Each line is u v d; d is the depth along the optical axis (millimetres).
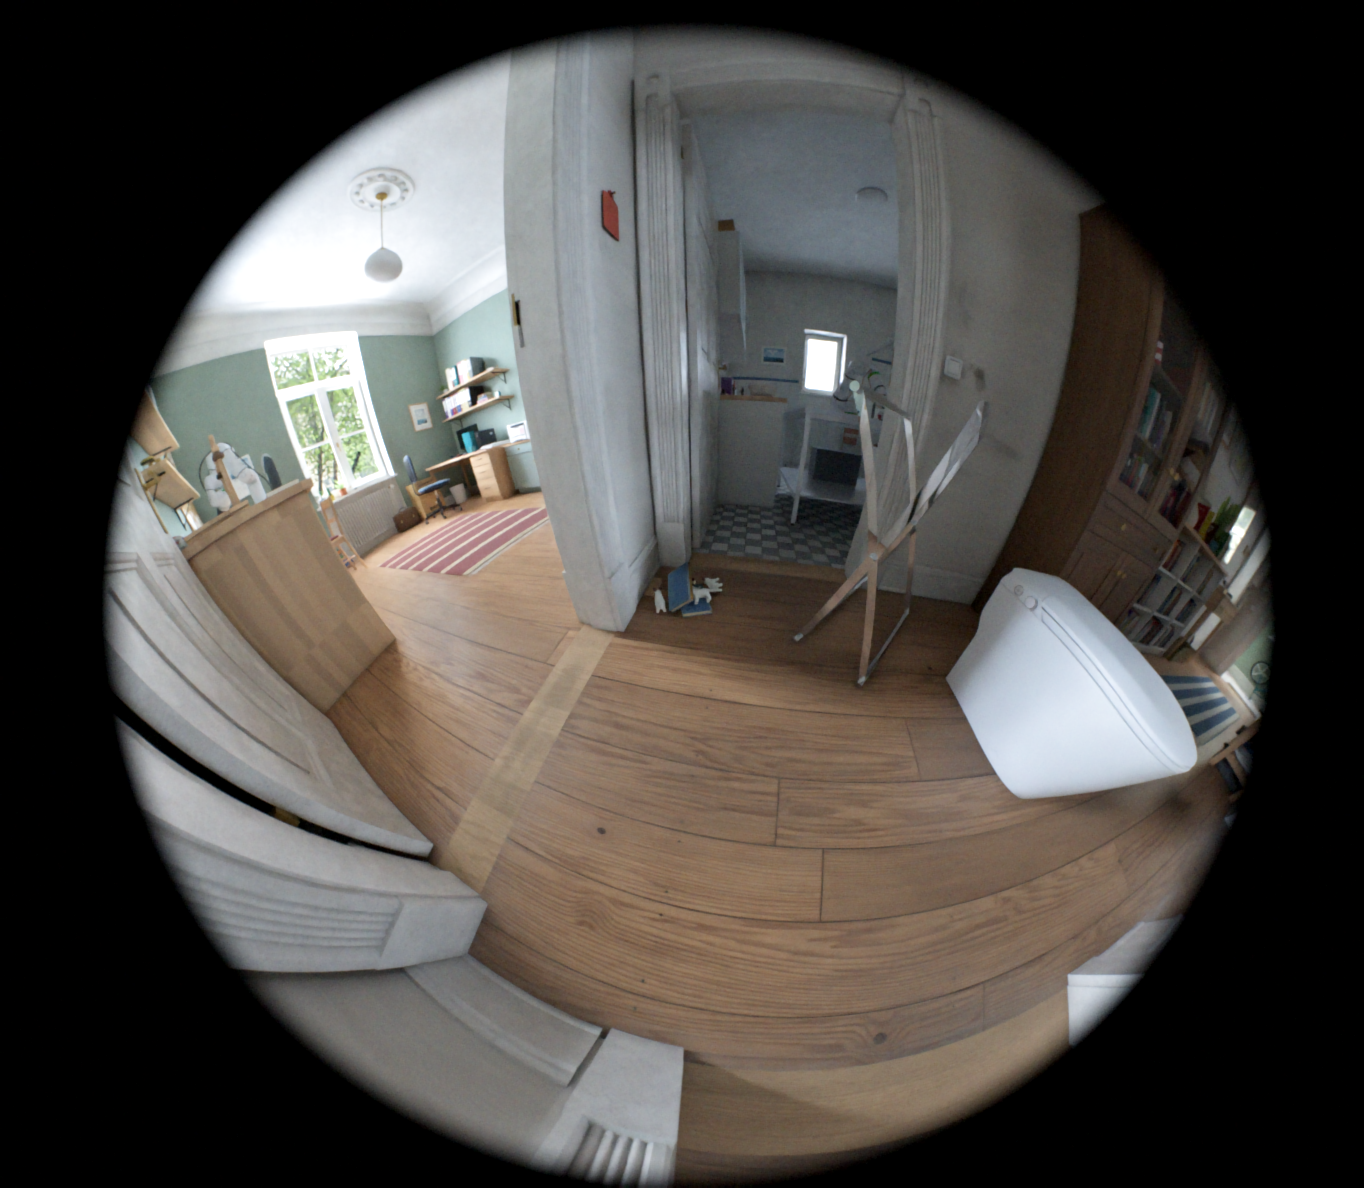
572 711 717
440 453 3026
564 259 285
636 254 509
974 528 843
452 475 3374
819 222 1104
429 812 419
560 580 1291
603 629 995
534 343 412
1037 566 616
